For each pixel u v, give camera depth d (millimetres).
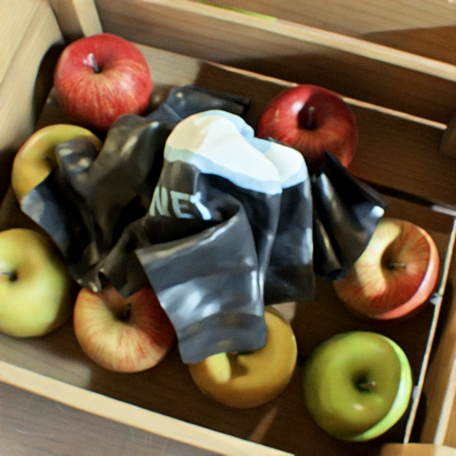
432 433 404
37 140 469
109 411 323
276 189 386
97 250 451
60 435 480
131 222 442
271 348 422
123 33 548
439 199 520
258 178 378
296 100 475
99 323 429
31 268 441
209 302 387
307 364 450
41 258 442
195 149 369
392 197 533
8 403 487
